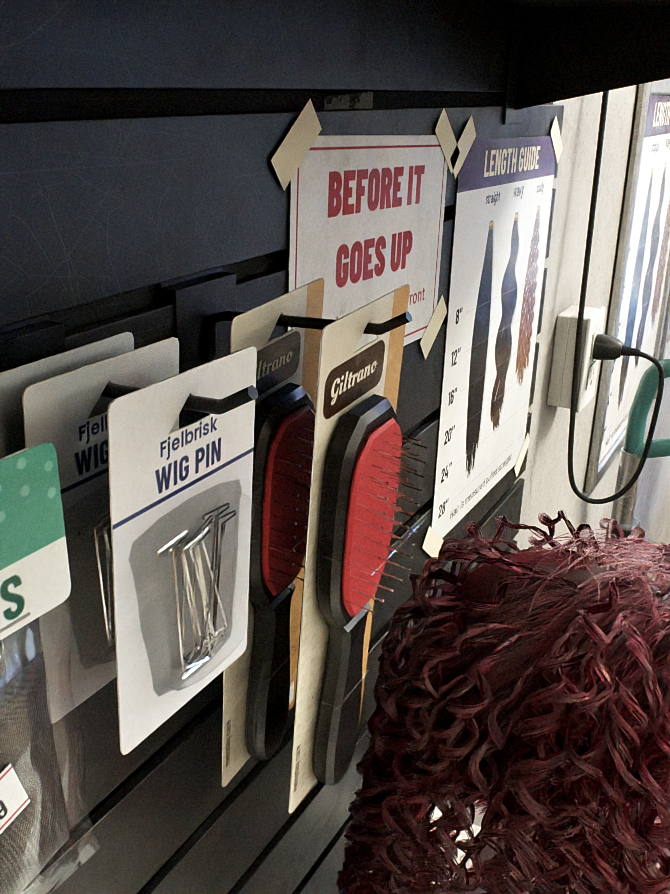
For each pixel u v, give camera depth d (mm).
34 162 295
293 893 634
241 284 416
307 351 407
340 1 440
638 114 1149
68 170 309
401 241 557
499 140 673
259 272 447
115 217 334
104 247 332
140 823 433
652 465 2044
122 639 271
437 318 634
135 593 272
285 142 420
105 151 322
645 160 1251
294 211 441
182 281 387
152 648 287
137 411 251
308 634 394
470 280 679
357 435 351
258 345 365
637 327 1460
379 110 499
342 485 353
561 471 1197
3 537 207
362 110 483
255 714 448
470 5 580
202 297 389
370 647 662
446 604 530
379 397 370
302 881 644
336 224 480
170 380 261
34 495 213
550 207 833
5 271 294
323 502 360
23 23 279
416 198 563
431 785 485
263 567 398
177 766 453
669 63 620
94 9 303
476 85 616
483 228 681
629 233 1216
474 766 459
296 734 417
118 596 264
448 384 683
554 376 1033
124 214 338
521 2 622
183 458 276
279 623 432
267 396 378
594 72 647
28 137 291
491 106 649
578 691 429
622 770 417
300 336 397
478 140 636
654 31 618
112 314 360
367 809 526
